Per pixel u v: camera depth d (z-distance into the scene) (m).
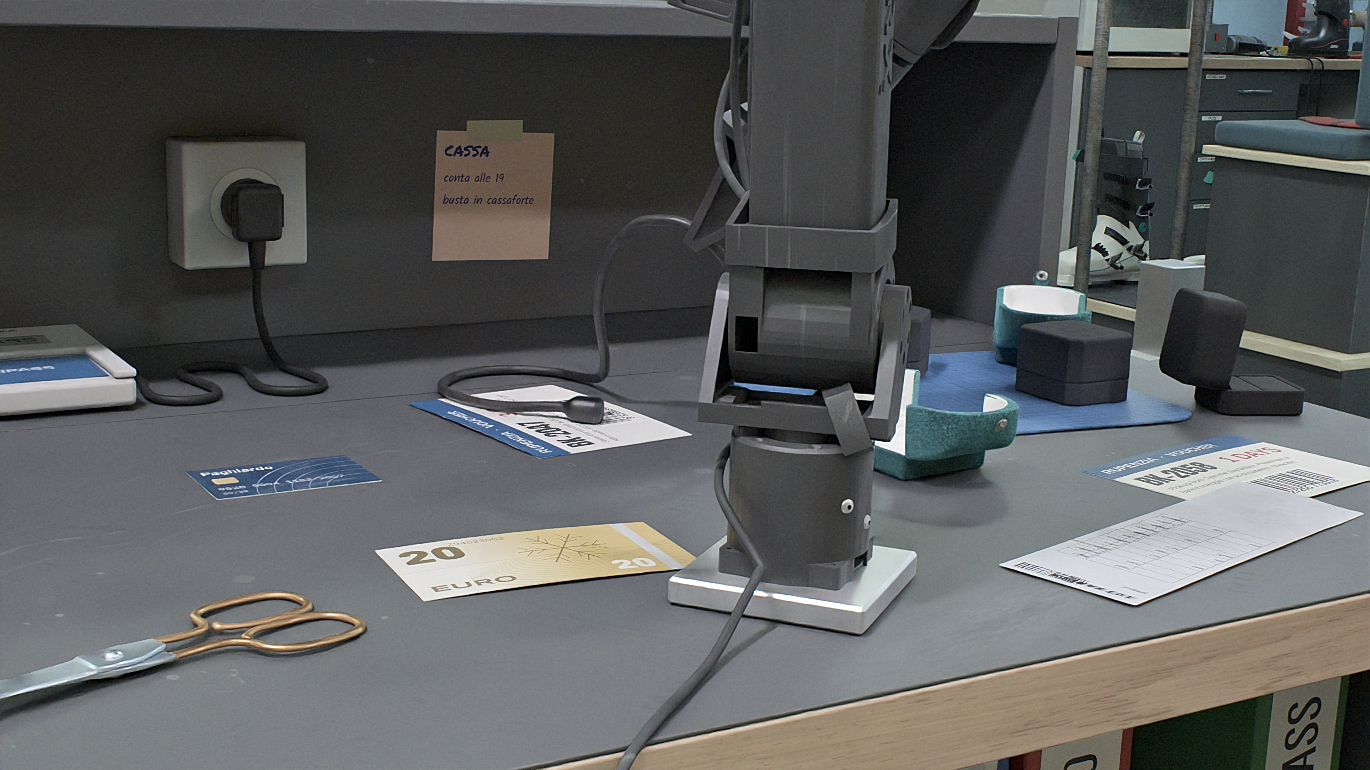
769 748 0.651
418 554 0.811
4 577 0.764
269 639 0.704
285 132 1.250
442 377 1.143
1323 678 0.808
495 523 0.864
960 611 0.765
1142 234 4.510
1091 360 1.138
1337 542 0.882
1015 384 1.180
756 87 0.729
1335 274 3.777
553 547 0.825
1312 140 3.799
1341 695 1.075
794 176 0.735
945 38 0.962
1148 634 0.745
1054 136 1.348
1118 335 1.150
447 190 1.321
